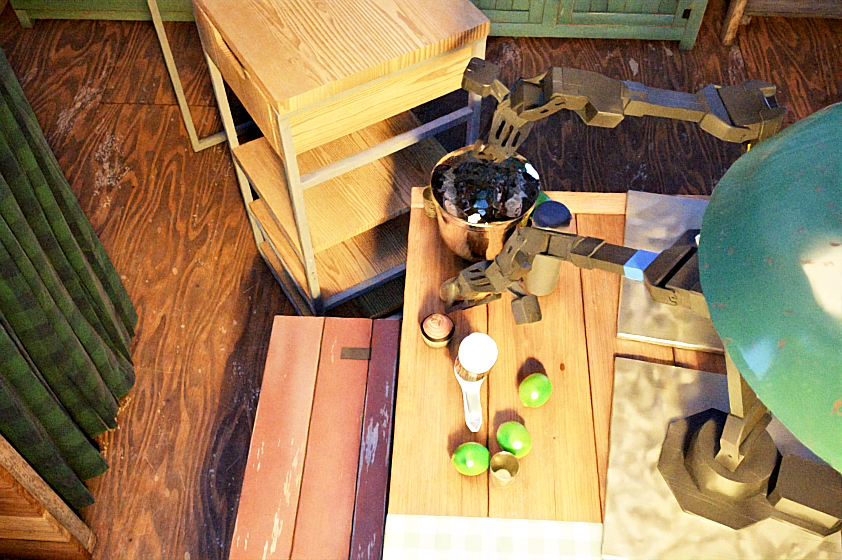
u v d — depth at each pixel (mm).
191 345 2429
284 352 1884
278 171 2187
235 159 2255
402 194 2137
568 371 1504
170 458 2218
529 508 1352
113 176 2835
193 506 2138
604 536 1307
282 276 2496
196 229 2693
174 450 2232
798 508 1291
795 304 476
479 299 1473
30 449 1768
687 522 1319
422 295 1607
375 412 1791
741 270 512
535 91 1219
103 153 2901
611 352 1527
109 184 2813
